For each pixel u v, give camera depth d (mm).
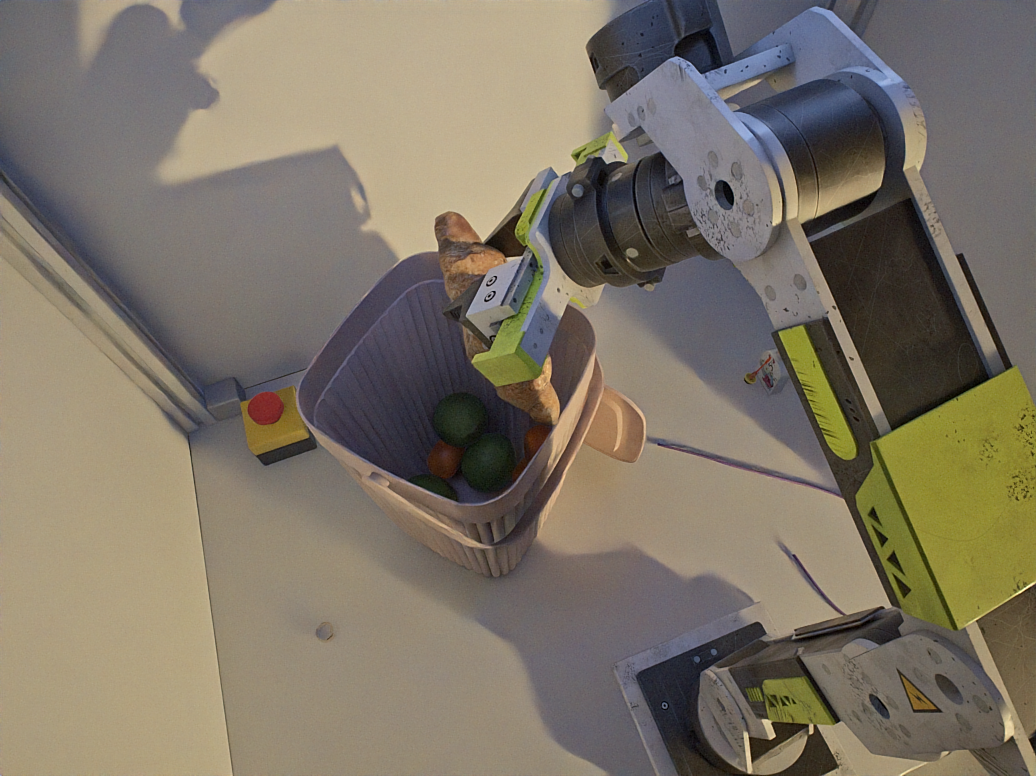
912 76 670
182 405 819
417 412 743
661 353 891
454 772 652
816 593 726
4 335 527
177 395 787
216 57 531
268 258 719
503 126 688
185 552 725
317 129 615
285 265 736
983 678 236
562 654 703
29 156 542
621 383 869
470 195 750
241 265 713
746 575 738
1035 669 244
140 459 693
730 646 677
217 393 842
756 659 458
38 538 483
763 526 766
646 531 768
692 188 272
